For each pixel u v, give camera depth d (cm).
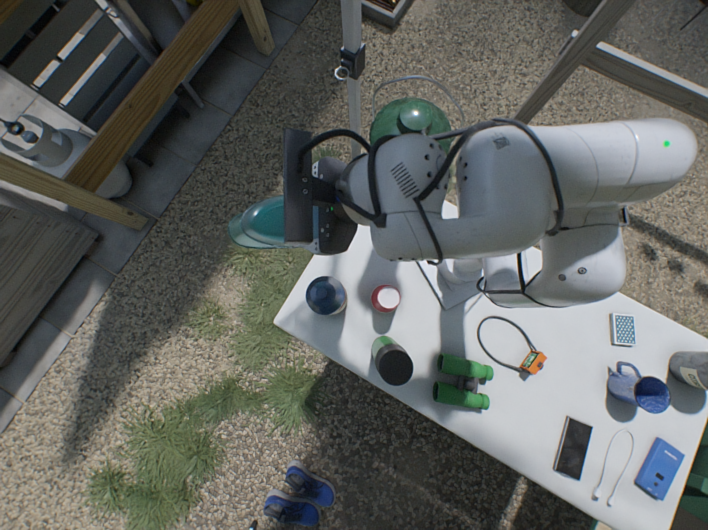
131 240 157.0
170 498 133.6
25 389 143.8
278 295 150.7
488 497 135.9
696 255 155.4
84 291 152.3
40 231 128.0
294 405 141.6
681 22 181.3
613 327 75.1
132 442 138.5
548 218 23.4
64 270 146.4
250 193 162.3
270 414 142.3
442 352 75.2
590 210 29.4
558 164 22.1
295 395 141.0
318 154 165.8
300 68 175.5
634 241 156.8
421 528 133.4
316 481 133.0
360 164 26.7
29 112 170.6
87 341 148.0
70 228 138.7
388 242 24.5
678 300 151.3
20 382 144.4
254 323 147.6
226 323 149.4
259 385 142.9
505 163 22.5
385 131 43.2
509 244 23.4
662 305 150.9
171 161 165.1
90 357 146.7
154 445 137.8
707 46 178.4
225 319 149.7
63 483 137.0
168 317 150.0
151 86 132.6
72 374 145.6
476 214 24.0
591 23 106.3
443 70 175.5
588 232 29.6
